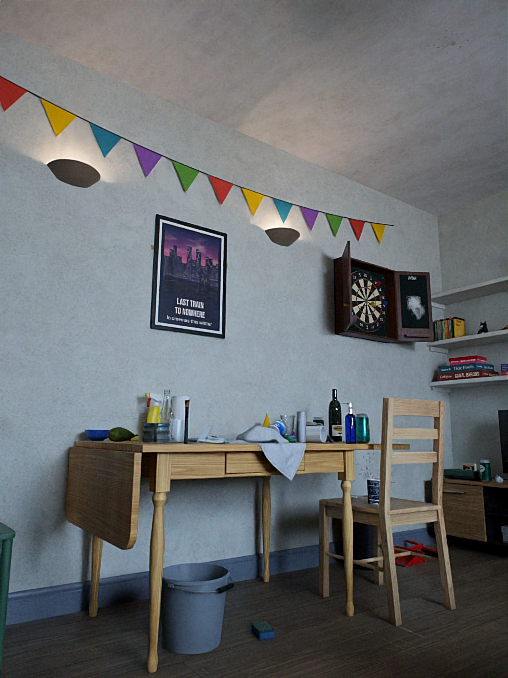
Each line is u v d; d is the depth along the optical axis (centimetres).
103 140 259.2
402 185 381.9
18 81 239.6
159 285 265.9
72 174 240.3
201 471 185.1
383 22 231.7
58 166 238.5
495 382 360.3
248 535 276.2
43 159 241.0
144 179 271.6
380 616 216.8
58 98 250.0
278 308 313.5
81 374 236.2
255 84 273.6
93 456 198.0
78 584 220.4
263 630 191.5
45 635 192.5
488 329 384.5
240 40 243.2
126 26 235.6
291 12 226.7
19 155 234.7
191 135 294.4
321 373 326.7
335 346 338.0
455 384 377.0
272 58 254.6
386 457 219.7
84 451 207.9
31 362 224.1
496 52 249.0
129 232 261.7
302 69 262.0
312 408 317.6
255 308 302.9
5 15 230.1
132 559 237.1
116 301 251.8
